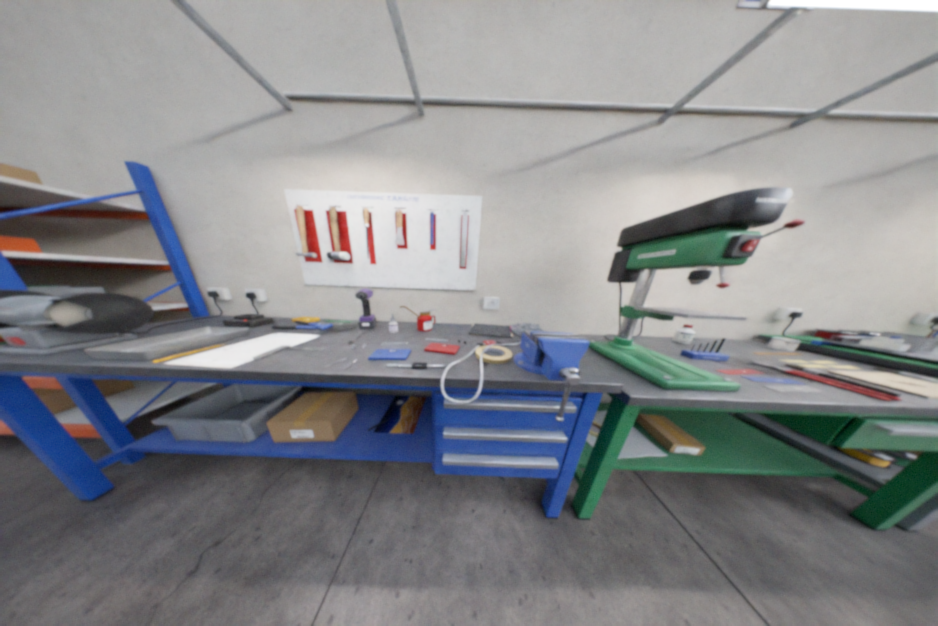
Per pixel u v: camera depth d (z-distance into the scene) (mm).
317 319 1019
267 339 716
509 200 899
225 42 578
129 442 847
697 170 851
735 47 723
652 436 952
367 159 854
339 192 887
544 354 484
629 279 781
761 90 762
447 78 762
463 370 529
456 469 630
